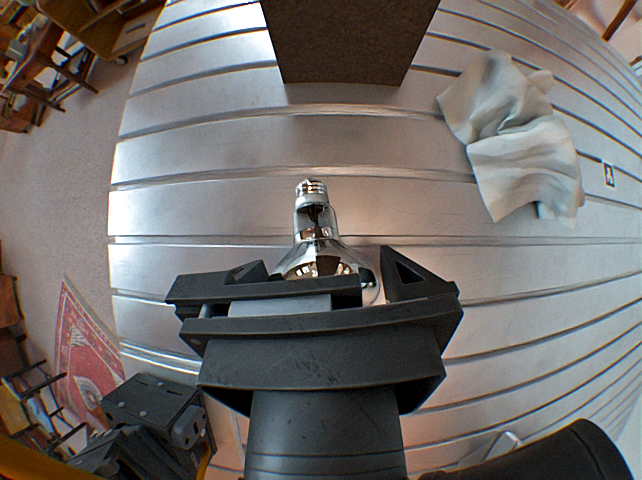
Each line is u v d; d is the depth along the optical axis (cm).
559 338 19.1
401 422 19.9
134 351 20.7
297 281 9.1
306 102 20.1
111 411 12.9
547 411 19.0
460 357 20.8
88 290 97.9
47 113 100.7
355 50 15.2
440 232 19.7
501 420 19.4
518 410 19.3
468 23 19.3
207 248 20.4
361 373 6.2
